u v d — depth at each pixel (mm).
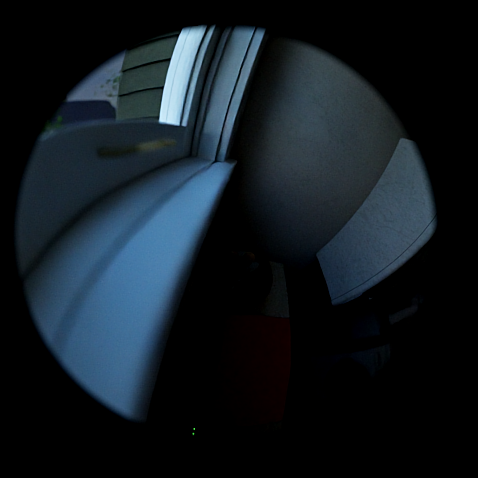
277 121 242
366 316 529
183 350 267
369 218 281
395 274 153
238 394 175
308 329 1091
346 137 200
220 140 222
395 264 146
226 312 393
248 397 167
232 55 73
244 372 239
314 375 562
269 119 243
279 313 427
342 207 371
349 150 223
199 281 464
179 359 241
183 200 103
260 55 89
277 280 551
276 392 177
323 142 243
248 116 248
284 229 511
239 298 444
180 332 308
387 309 482
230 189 429
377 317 538
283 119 233
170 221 81
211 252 583
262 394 174
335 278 394
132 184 106
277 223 497
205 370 232
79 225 53
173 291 51
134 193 95
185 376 203
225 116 179
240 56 74
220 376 220
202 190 125
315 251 572
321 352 793
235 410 126
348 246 371
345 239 396
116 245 57
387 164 172
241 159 348
